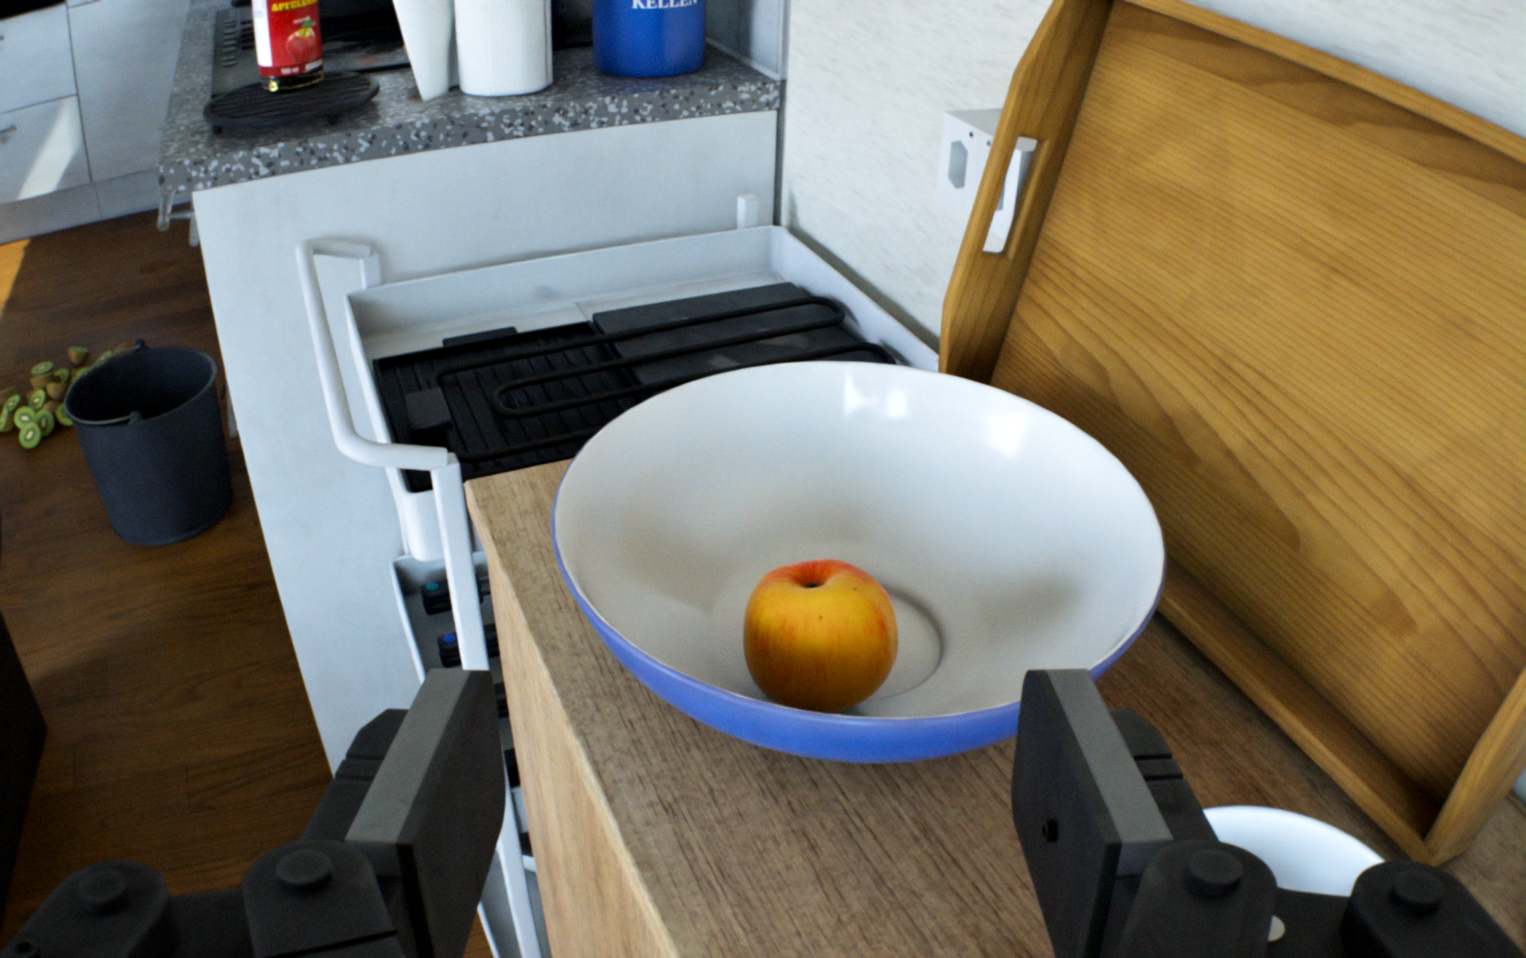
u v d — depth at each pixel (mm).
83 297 2842
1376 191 529
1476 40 465
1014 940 460
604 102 1094
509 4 1042
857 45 1016
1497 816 505
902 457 675
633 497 618
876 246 1069
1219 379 629
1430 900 86
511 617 711
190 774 1513
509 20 1051
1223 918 89
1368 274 537
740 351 1031
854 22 1011
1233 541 622
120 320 2719
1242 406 615
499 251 1132
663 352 1008
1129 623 511
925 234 985
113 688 1641
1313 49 517
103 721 1580
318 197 1025
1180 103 643
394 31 1347
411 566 1223
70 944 82
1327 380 563
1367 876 93
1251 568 611
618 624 543
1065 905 115
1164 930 89
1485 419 480
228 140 995
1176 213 652
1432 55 493
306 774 1535
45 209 3228
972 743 461
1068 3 674
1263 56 585
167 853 1390
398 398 968
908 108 963
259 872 94
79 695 1620
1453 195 488
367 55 1238
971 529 644
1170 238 658
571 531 552
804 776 537
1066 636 559
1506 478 471
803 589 518
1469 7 463
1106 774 113
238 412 1099
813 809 520
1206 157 629
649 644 546
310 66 1060
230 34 1396
